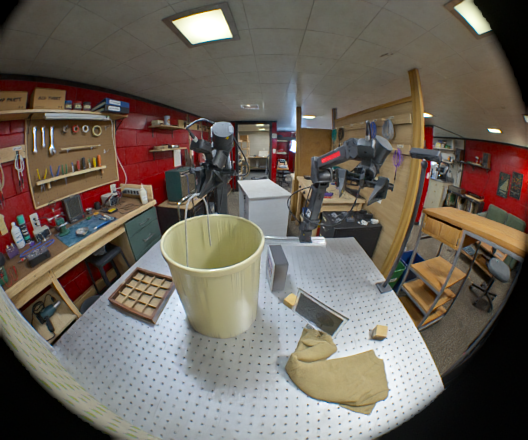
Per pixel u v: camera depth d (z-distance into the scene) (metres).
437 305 0.449
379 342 0.228
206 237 0.518
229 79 1.417
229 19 0.557
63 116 0.634
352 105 1.968
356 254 0.683
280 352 0.290
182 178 2.108
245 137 6.854
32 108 0.372
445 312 0.402
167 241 0.385
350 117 1.798
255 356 0.283
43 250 0.382
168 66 1.008
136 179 1.720
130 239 1.078
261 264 0.691
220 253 0.543
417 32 0.285
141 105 1.666
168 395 0.138
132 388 0.116
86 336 0.199
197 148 0.411
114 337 0.250
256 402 0.145
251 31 0.671
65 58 0.420
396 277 0.967
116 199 1.236
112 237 0.912
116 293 0.404
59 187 0.739
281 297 0.499
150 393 0.123
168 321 0.376
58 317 0.327
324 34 0.615
